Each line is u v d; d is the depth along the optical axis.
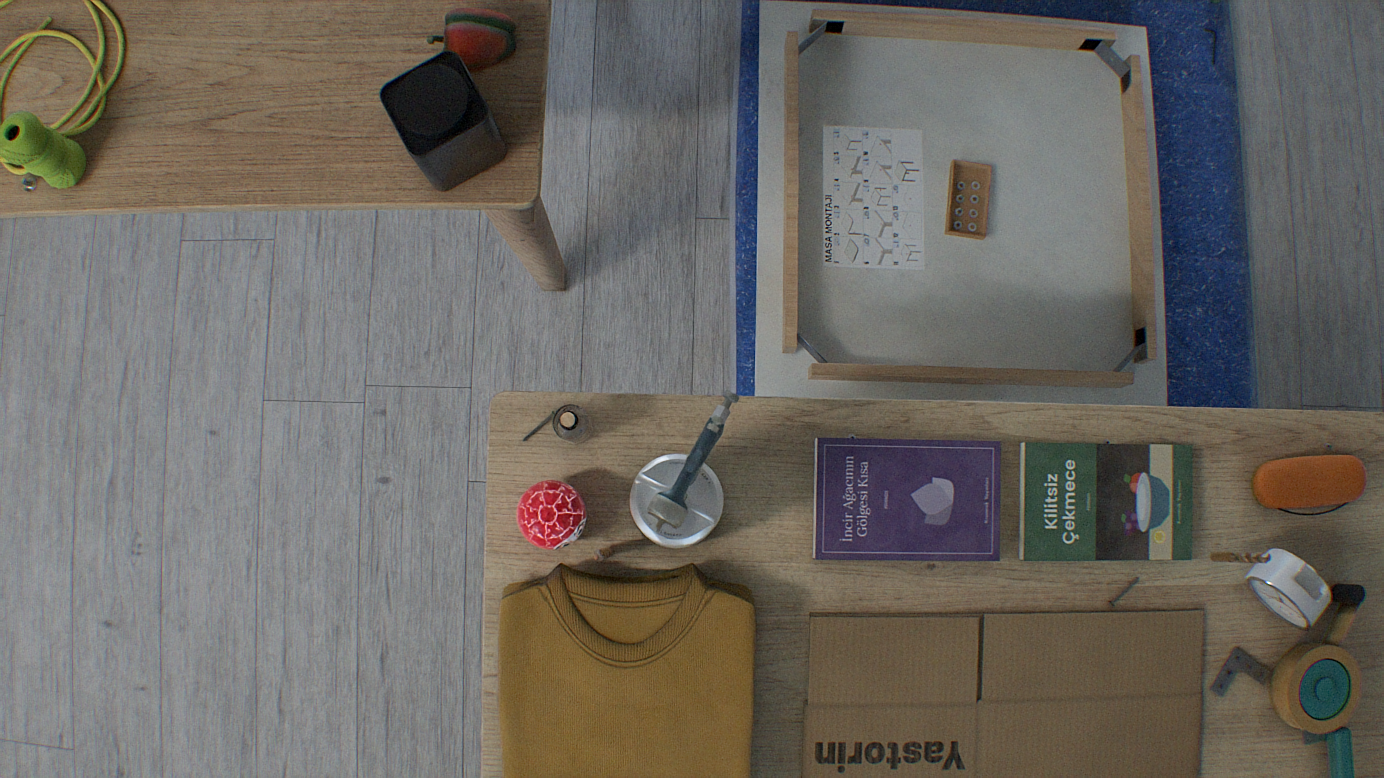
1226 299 2.210
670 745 1.332
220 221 2.222
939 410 1.428
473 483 2.177
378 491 2.175
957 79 2.226
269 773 2.124
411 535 2.167
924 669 1.392
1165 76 2.253
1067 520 1.397
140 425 2.184
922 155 2.210
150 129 1.470
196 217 2.223
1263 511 1.417
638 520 1.291
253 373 2.194
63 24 1.485
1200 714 1.387
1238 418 1.428
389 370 2.196
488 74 1.476
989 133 2.216
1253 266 2.221
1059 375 2.102
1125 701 1.388
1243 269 2.216
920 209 2.200
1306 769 1.385
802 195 2.202
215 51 1.480
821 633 1.395
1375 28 2.274
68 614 2.149
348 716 2.135
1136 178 2.154
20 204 1.461
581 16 2.262
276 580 2.158
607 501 1.417
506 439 1.423
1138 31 2.239
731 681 1.338
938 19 2.165
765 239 2.194
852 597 1.407
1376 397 2.197
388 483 2.176
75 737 2.126
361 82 1.475
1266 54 2.264
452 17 1.419
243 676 2.141
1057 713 1.386
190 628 2.149
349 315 2.205
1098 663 1.392
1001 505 1.417
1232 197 2.230
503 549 1.411
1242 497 1.419
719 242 2.220
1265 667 1.398
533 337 2.202
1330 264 2.222
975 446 1.397
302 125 1.470
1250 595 1.407
